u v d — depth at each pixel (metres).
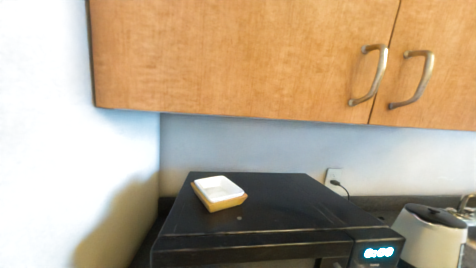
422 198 0.796
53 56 0.194
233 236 0.279
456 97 0.345
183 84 0.270
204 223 0.306
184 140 0.607
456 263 0.417
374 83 0.271
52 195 0.207
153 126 0.525
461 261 0.419
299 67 0.289
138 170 0.443
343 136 0.690
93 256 0.292
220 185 0.436
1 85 0.150
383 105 0.327
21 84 0.165
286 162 0.681
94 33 0.240
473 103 0.354
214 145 0.626
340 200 0.432
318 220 0.338
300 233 0.297
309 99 0.304
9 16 0.152
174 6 0.246
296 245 0.271
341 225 0.326
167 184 0.635
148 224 0.550
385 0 0.284
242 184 0.497
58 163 0.211
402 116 0.338
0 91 0.150
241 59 0.274
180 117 0.588
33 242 0.189
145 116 0.460
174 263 0.248
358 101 0.299
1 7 0.146
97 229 0.297
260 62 0.279
